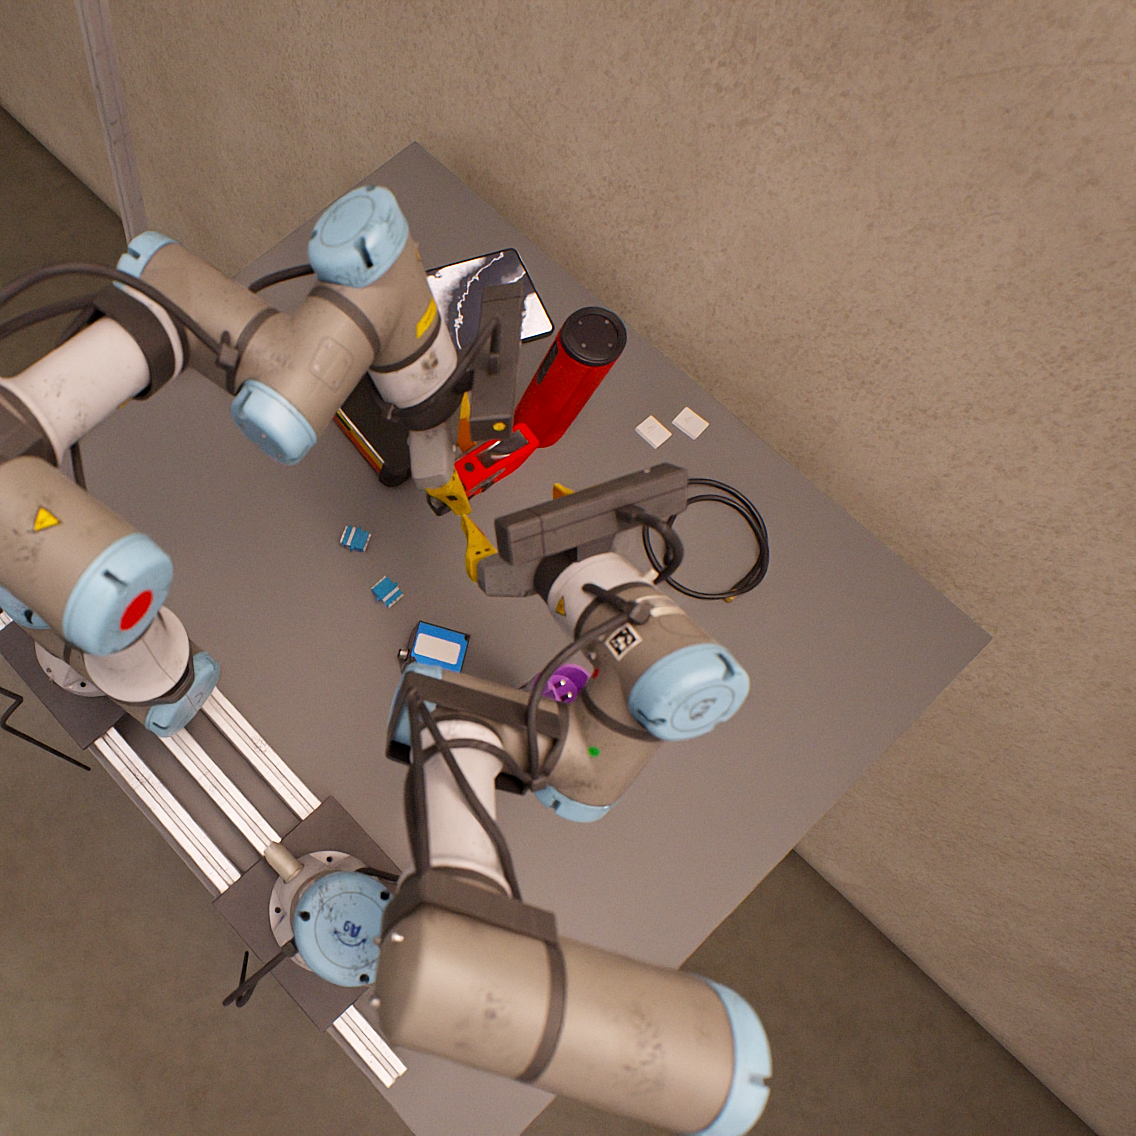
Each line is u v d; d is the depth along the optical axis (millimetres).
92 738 771
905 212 689
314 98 1144
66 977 1517
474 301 924
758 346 882
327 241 426
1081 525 755
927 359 758
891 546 928
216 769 770
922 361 762
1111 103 552
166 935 1535
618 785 470
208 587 847
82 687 761
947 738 1067
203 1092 1468
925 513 868
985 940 1306
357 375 457
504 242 952
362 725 811
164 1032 1493
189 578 850
